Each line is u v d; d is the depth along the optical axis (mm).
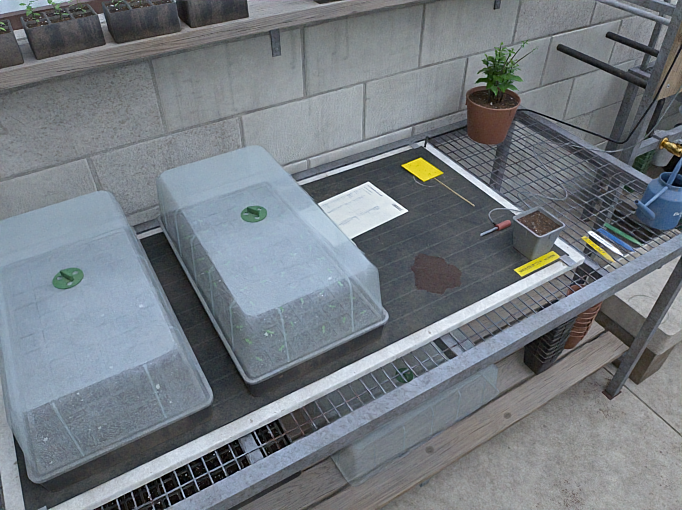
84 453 845
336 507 1430
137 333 1034
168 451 912
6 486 864
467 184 1504
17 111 1151
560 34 1921
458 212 1408
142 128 1324
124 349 1001
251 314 1071
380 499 1446
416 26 1572
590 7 1914
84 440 865
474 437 1582
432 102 1786
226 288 1126
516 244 1289
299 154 1626
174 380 953
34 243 1349
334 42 1462
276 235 1254
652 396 1931
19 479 874
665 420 1857
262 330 1037
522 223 1251
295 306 1087
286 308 1083
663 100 1671
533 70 1954
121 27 1051
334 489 1467
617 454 1764
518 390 1703
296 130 1569
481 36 1727
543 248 1256
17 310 1079
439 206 1428
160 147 1378
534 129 1861
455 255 1283
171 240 1295
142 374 963
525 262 1264
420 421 1623
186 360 983
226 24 1122
